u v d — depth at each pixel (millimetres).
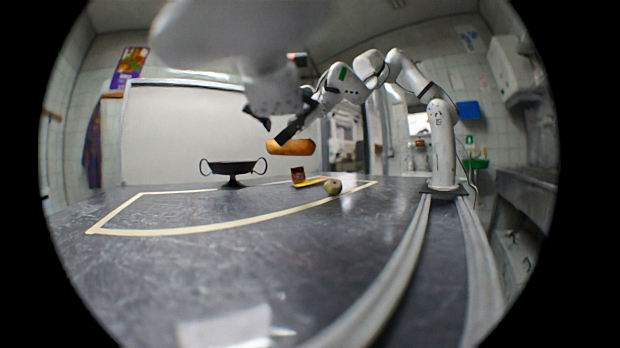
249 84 194
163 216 272
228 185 730
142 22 529
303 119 304
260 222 328
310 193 616
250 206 446
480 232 84
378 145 3472
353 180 882
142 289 53
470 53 537
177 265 127
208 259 164
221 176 939
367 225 283
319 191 646
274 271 161
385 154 1537
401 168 1393
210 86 866
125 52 565
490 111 522
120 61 553
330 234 265
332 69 357
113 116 638
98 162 486
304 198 542
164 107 674
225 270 149
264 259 187
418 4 647
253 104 247
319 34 72
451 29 606
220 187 726
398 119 1396
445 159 318
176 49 59
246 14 50
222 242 222
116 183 676
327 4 52
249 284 130
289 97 230
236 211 393
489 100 508
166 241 174
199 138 845
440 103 312
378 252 181
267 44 74
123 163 481
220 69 1444
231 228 284
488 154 587
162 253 138
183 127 771
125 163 492
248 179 1042
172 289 81
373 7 941
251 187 754
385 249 184
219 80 1451
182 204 393
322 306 99
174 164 732
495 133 504
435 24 743
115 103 634
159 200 386
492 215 441
